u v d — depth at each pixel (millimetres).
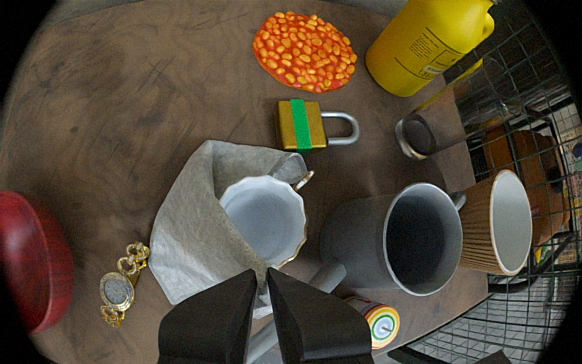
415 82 279
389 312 195
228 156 239
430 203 194
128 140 223
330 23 319
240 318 84
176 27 259
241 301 86
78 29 223
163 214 200
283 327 105
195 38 262
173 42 254
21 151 181
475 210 200
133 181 218
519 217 218
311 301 86
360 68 312
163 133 234
